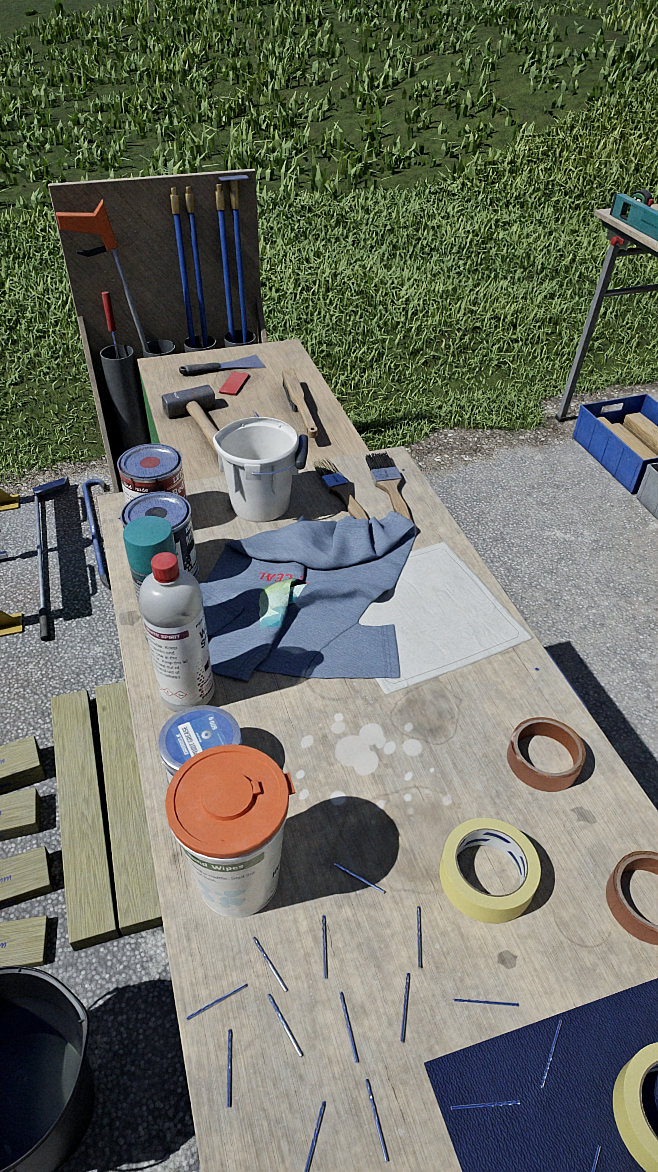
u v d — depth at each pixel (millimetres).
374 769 957
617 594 2356
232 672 1060
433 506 1357
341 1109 693
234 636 1113
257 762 760
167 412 1702
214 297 2466
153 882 1619
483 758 971
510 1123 684
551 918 823
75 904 1583
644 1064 688
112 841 1687
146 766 956
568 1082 708
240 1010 753
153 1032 1452
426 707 1029
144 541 967
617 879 825
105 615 2263
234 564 1234
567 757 974
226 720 921
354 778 947
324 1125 684
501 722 1013
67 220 2115
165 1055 1425
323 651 1097
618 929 815
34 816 1729
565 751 980
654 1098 700
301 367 1900
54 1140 1166
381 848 880
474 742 989
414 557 1254
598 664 2146
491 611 1163
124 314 2416
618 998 762
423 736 995
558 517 2636
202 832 704
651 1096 701
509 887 848
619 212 2496
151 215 2245
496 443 2974
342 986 770
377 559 1246
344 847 880
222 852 688
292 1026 743
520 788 940
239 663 1068
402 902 834
